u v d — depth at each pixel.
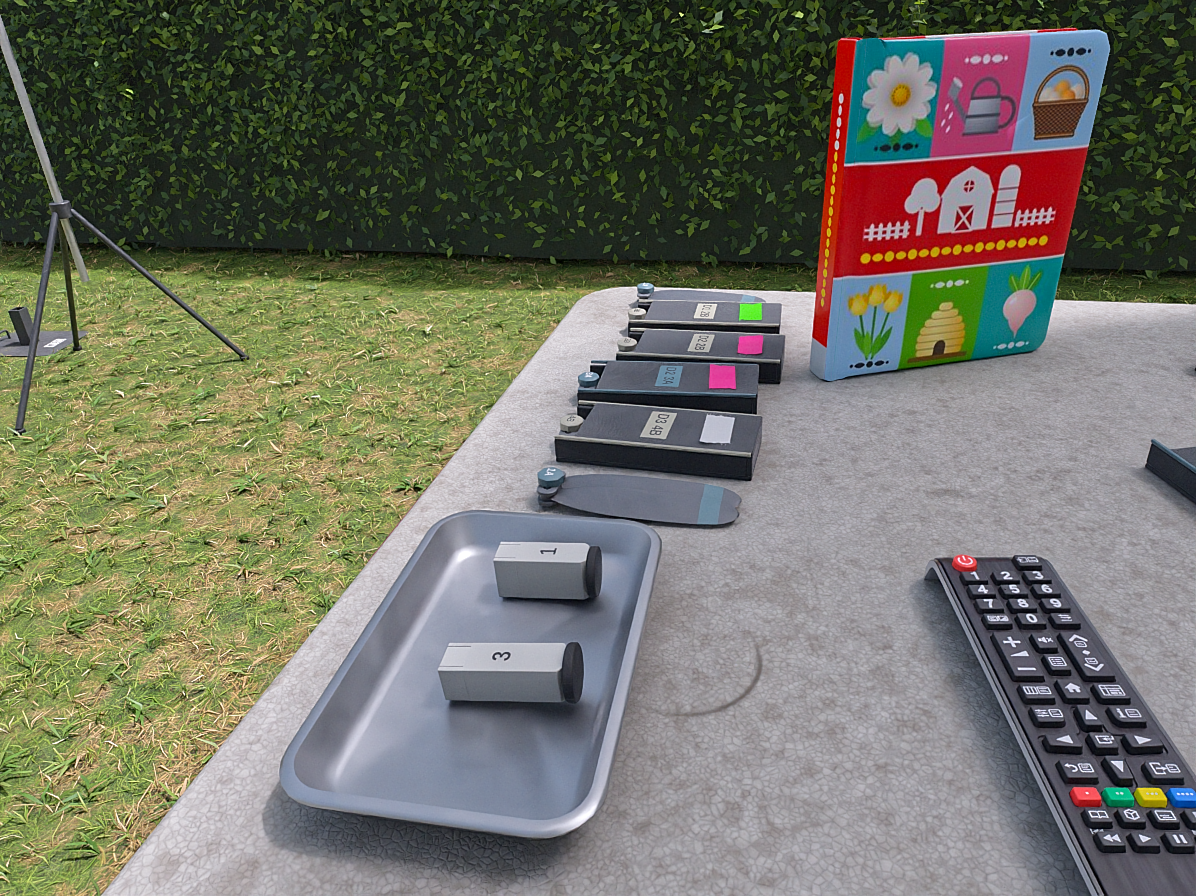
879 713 0.319
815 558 0.404
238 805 0.297
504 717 0.319
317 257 3.615
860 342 0.563
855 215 0.525
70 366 2.652
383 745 0.310
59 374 2.632
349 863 0.275
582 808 0.263
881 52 0.482
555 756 0.302
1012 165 0.530
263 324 2.942
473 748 0.307
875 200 0.520
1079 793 0.259
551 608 0.373
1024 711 0.291
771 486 0.462
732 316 0.641
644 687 0.336
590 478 0.461
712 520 0.429
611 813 0.286
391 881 0.268
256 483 1.983
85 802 1.213
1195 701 0.316
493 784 0.293
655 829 0.280
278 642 1.492
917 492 0.450
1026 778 0.290
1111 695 0.292
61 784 1.243
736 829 0.279
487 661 0.319
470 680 0.319
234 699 1.376
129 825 1.157
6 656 1.495
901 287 0.551
